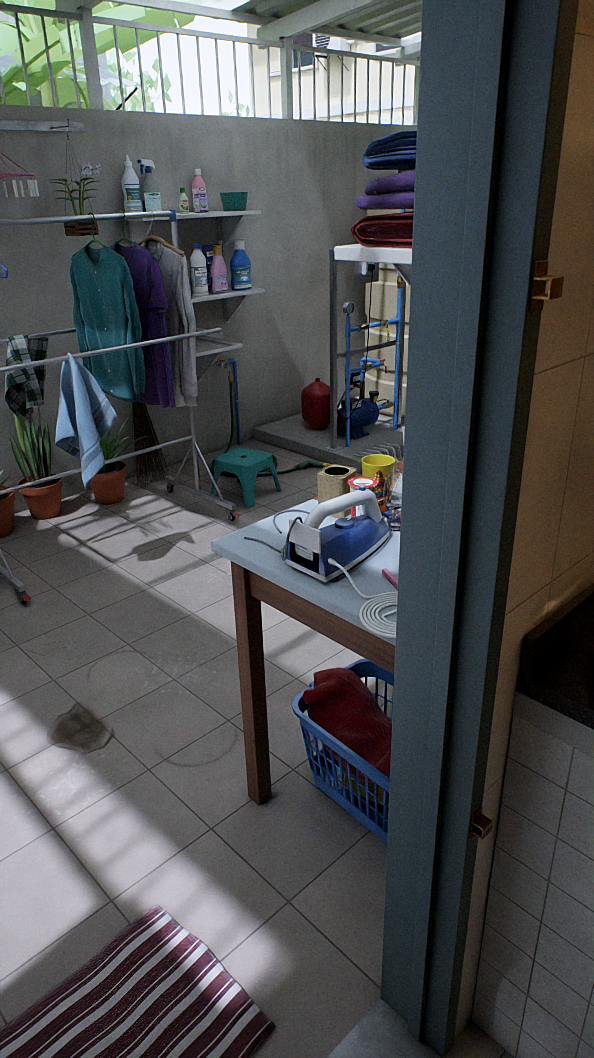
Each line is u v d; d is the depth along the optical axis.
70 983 1.509
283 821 1.893
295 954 1.564
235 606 1.697
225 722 2.253
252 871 1.757
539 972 1.234
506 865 1.208
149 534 3.510
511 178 0.728
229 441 4.497
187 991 1.491
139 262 3.018
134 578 3.113
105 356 3.183
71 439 2.852
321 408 4.574
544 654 1.059
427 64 0.754
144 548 3.373
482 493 0.879
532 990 1.263
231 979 1.507
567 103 0.706
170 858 1.798
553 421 0.893
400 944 1.350
